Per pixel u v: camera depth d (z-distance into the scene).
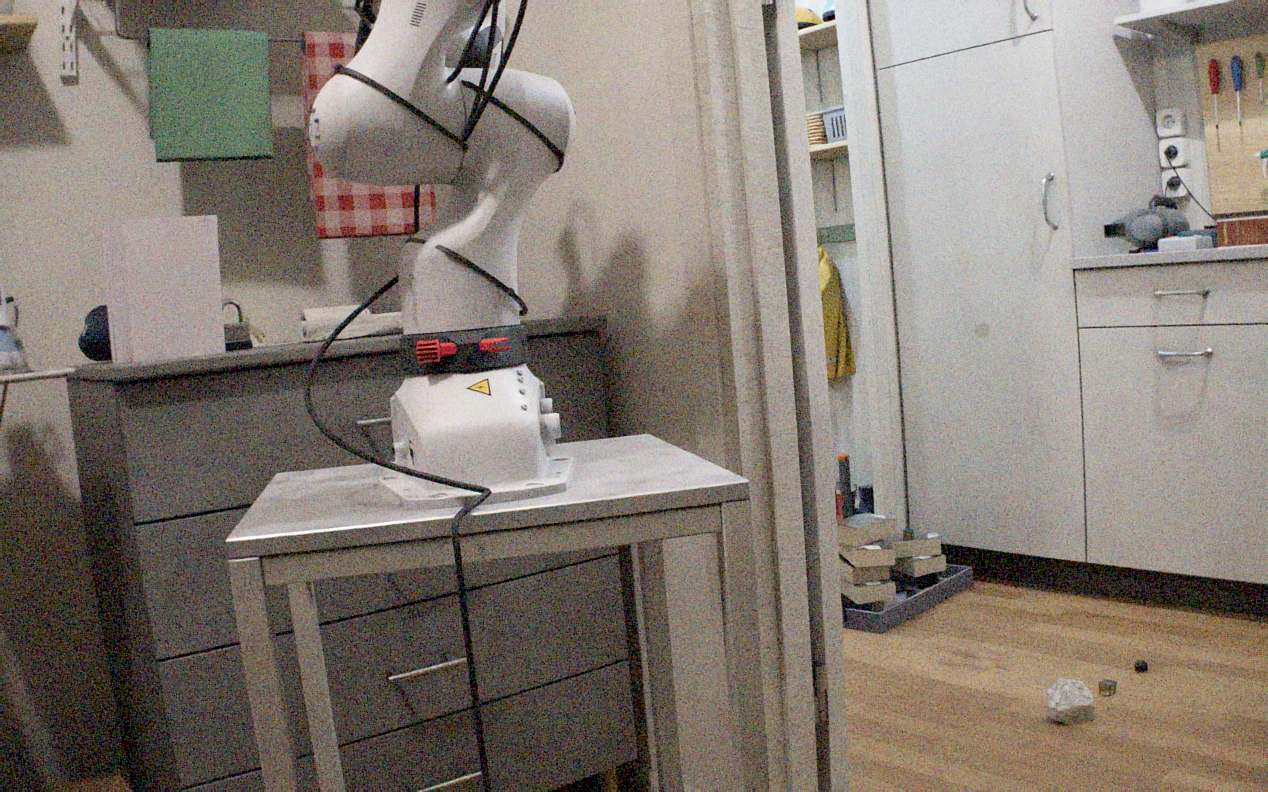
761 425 1.669
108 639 1.665
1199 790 1.667
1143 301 2.583
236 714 1.431
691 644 1.787
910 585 3.037
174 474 1.384
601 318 1.789
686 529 0.904
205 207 1.827
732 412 1.647
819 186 4.155
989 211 2.910
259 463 1.458
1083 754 1.880
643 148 1.742
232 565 0.821
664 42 1.655
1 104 1.599
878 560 2.805
